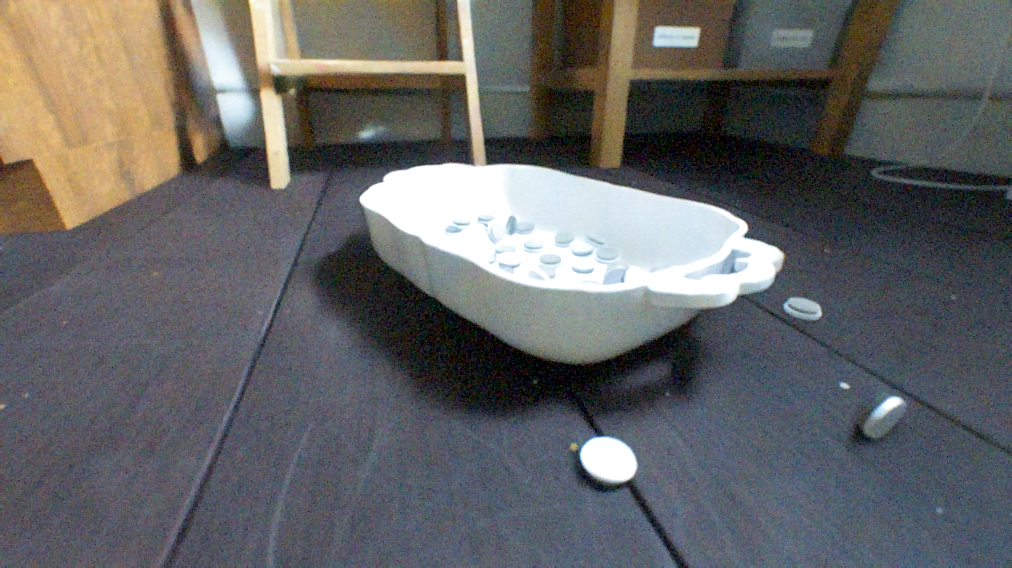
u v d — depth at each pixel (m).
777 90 1.299
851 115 1.075
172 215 0.631
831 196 0.746
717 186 0.810
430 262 0.336
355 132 1.260
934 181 0.841
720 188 0.796
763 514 0.209
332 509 0.209
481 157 0.874
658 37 0.939
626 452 0.232
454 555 0.190
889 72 1.046
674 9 0.925
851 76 1.036
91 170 0.624
